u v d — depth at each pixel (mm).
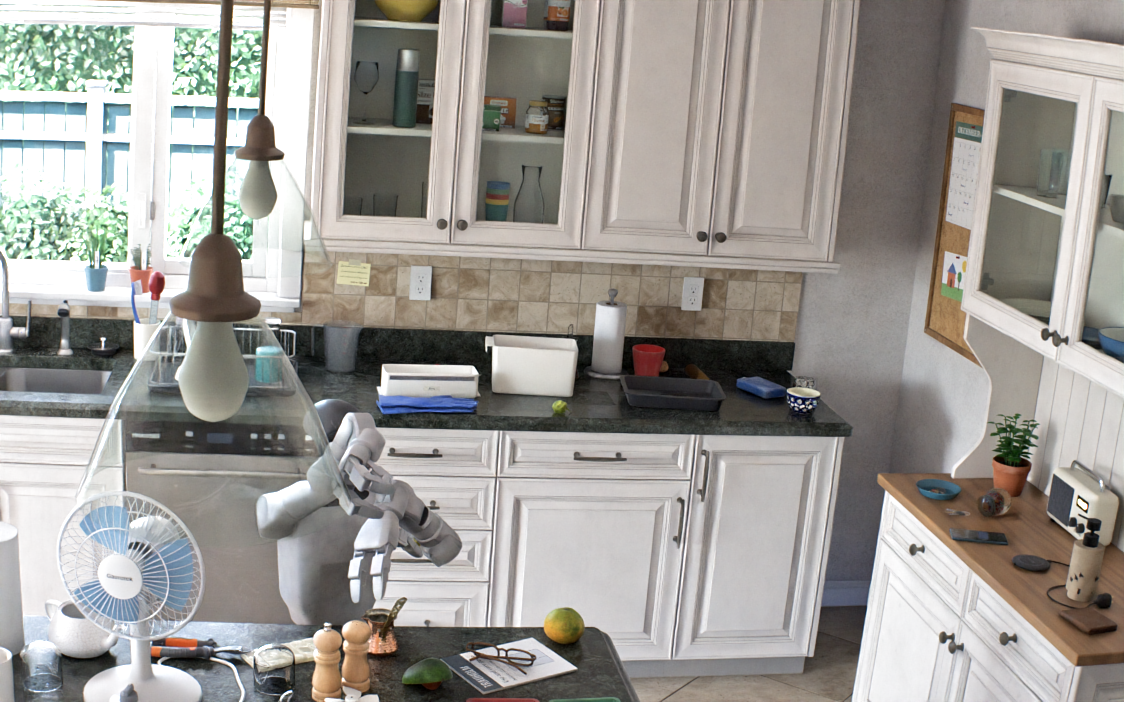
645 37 4359
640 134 4431
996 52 3857
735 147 4494
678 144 4460
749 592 4569
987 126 3909
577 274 4852
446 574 4373
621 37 4357
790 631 4638
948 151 4788
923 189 5011
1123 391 3187
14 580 2487
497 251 4426
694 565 4512
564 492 4373
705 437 4413
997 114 3852
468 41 4270
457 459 4297
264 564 4258
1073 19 3985
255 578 4264
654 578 4507
